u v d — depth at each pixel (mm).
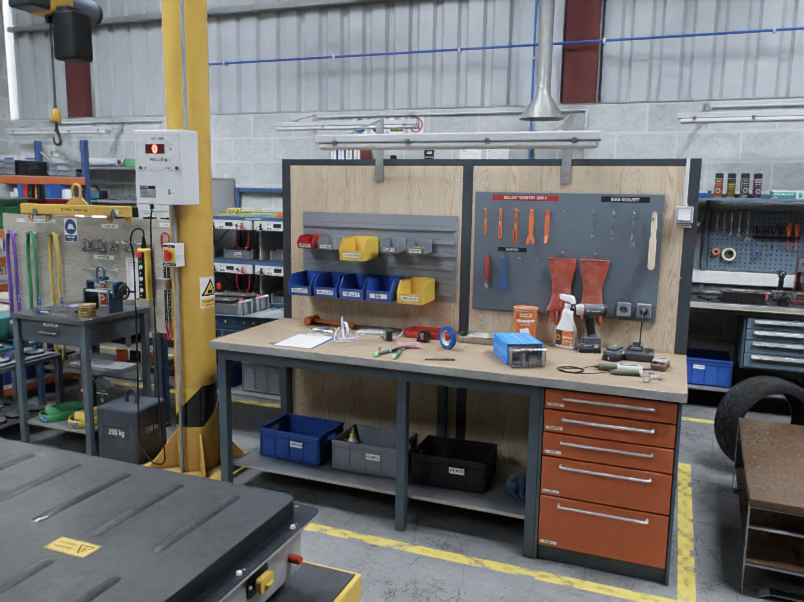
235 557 1495
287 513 1692
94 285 4974
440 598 2979
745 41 5780
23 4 4042
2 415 4830
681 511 3836
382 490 3630
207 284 4089
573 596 3011
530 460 3251
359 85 7070
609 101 6226
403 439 3478
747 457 3449
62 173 5895
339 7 7033
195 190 3865
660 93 6066
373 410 4329
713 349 6088
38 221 5083
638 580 3145
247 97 7560
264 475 4223
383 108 7010
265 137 7416
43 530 1543
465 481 3615
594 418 3115
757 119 5322
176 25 3813
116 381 6201
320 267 4319
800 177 5670
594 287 3681
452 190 3950
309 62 7236
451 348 3674
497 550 3385
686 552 3398
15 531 1537
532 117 6216
